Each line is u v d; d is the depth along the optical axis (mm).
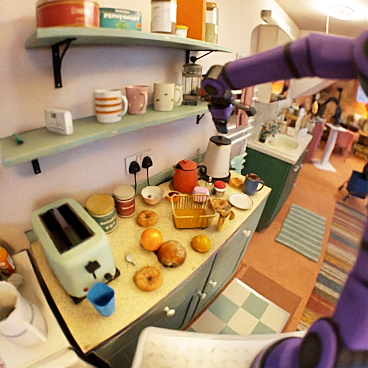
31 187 635
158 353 345
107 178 858
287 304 1169
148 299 528
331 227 1824
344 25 1280
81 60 596
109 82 698
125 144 858
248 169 1775
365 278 157
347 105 3719
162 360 330
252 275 1451
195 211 884
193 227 801
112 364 541
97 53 622
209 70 520
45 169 652
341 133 3341
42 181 658
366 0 653
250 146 1682
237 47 1163
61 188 721
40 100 558
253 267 1520
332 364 129
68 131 513
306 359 175
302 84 2311
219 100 560
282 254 1607
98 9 431
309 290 1231
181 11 709
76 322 445
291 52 304
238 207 888
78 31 387
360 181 2016
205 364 316
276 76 368
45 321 438
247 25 1157
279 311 1130
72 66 585
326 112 4218
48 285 537
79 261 446
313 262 1469
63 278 440
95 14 418
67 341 400
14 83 485
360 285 161
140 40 551
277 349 270
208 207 841
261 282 1381
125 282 578
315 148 3196
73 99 632
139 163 943
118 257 664
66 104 623
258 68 382
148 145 953
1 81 456
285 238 1766
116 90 626
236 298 1281
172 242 660
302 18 1571
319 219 1957
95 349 399
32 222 533
